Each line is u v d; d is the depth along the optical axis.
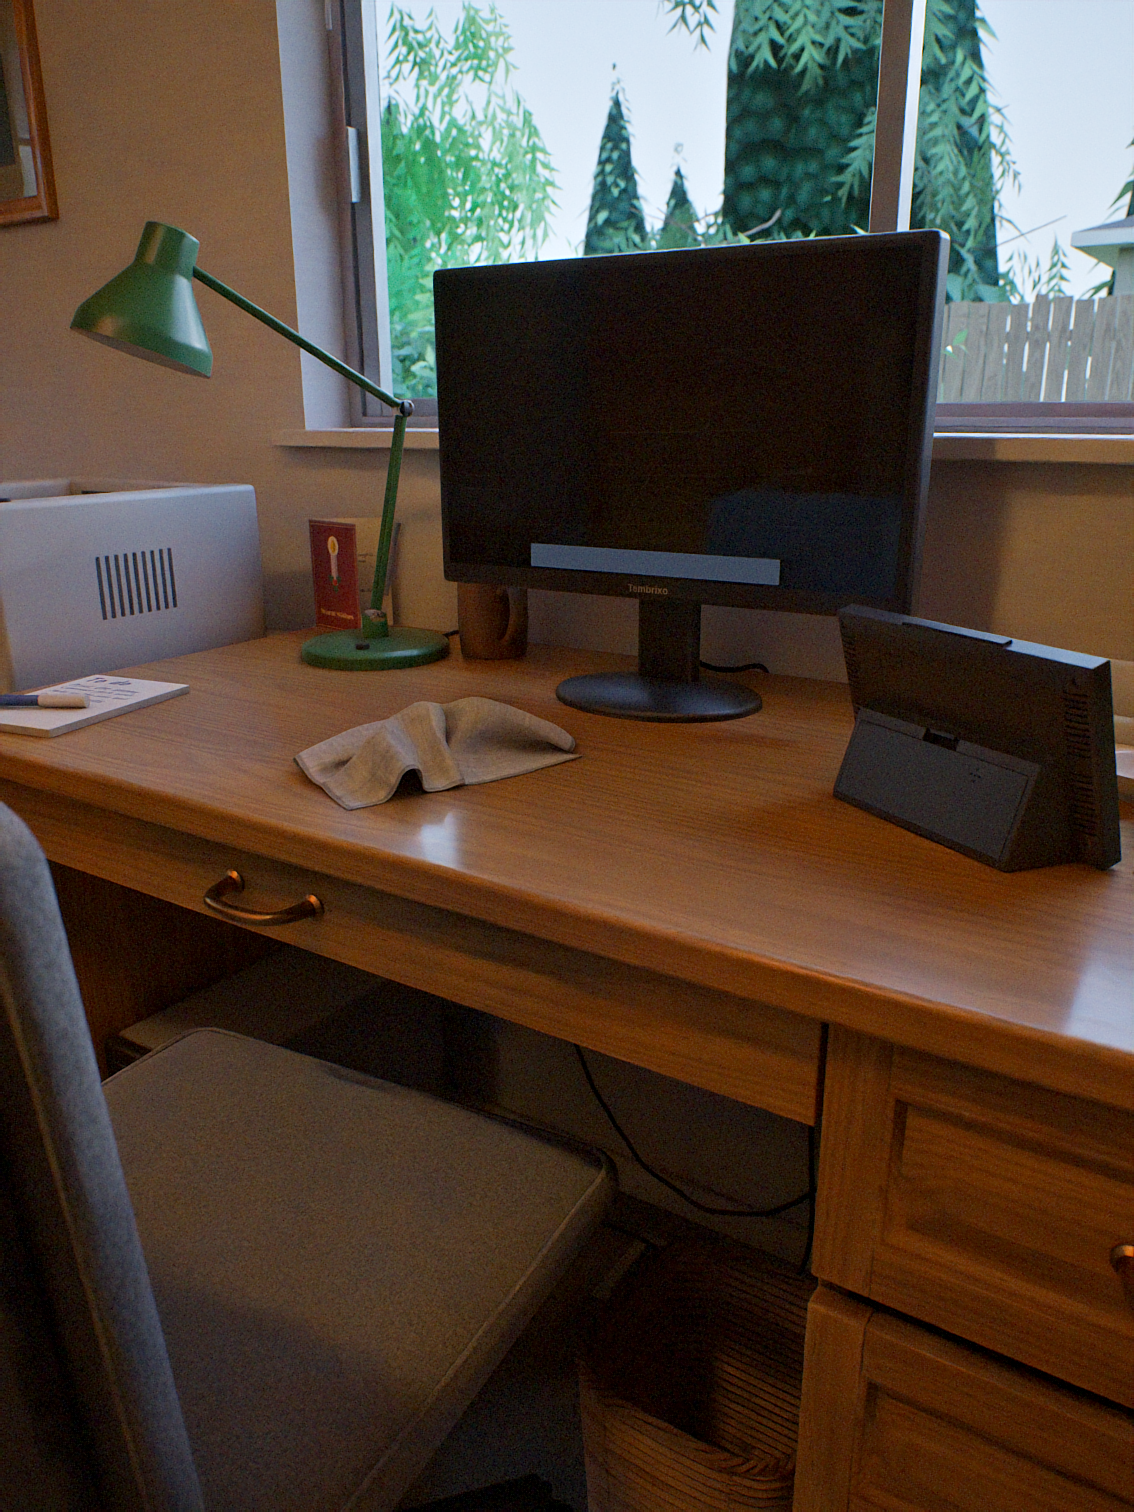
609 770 0.907
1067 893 0.675
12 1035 0.417
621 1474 0.946
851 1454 0.678
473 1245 0.805
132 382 1.712
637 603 1.321
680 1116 1.481
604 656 1.315
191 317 1.116
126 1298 0.469
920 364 0.895
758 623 1.243
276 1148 0.911
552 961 0.721
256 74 1.434
